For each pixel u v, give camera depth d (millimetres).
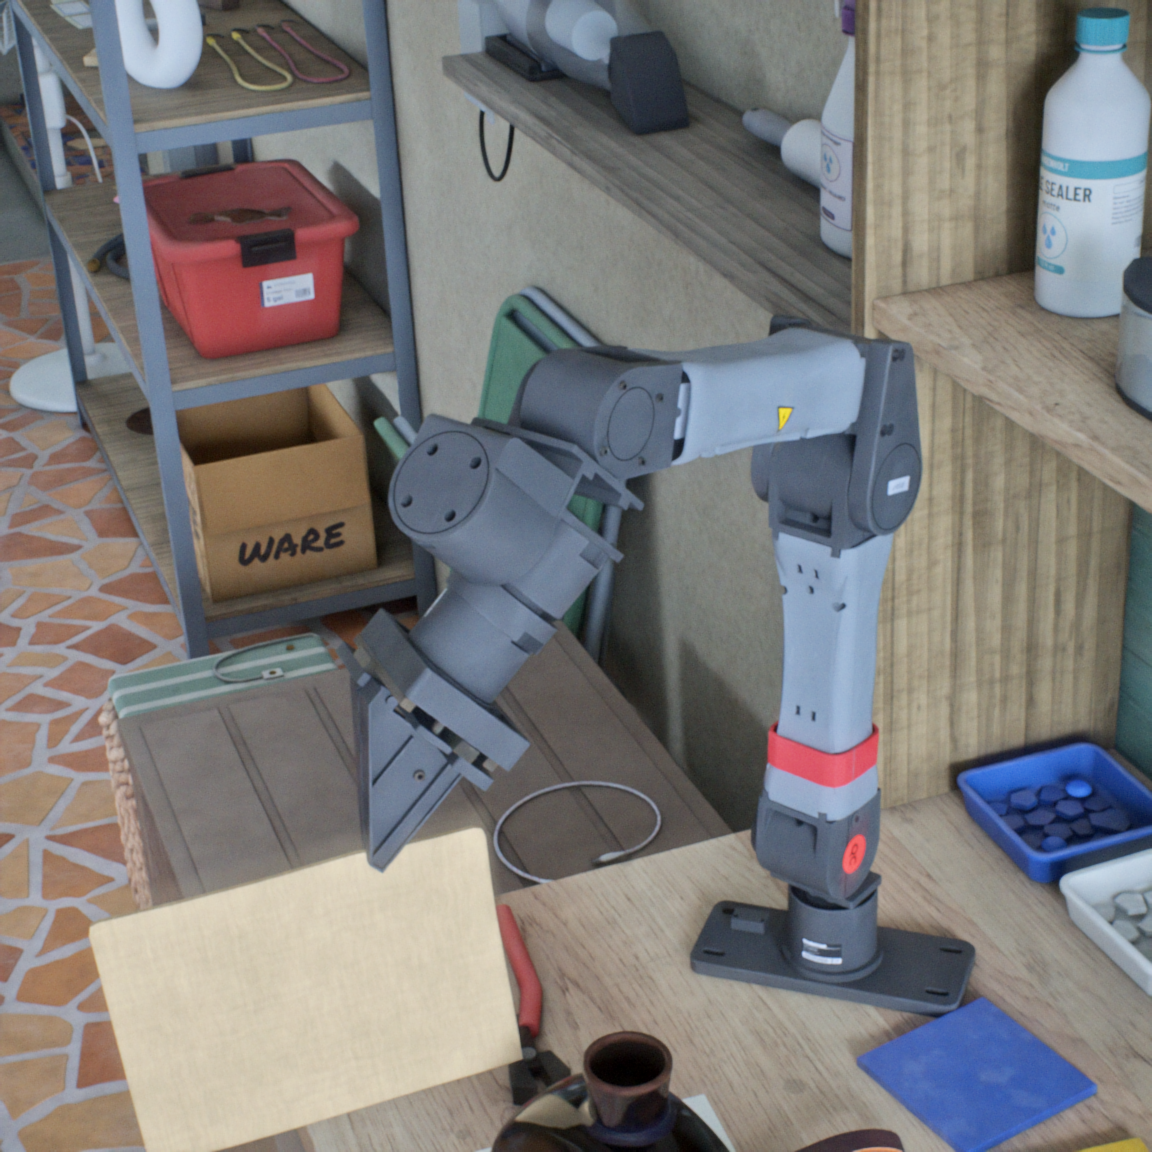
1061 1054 1398
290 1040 1148
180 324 3721
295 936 1129
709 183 1970
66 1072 2808
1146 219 1512
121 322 3770
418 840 1134
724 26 2181
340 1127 1369
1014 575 1606
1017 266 1490
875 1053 1397
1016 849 1568
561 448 1061
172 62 3427
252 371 3539
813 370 1219
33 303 5458
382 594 3803
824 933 1446
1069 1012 1435
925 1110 1347
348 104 3406
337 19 3673
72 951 3040
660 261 2482
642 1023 1446
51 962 3017
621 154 2065
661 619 2735
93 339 4925
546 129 2155
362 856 1124
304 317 3608
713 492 2474
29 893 3170
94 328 5274
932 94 1409
